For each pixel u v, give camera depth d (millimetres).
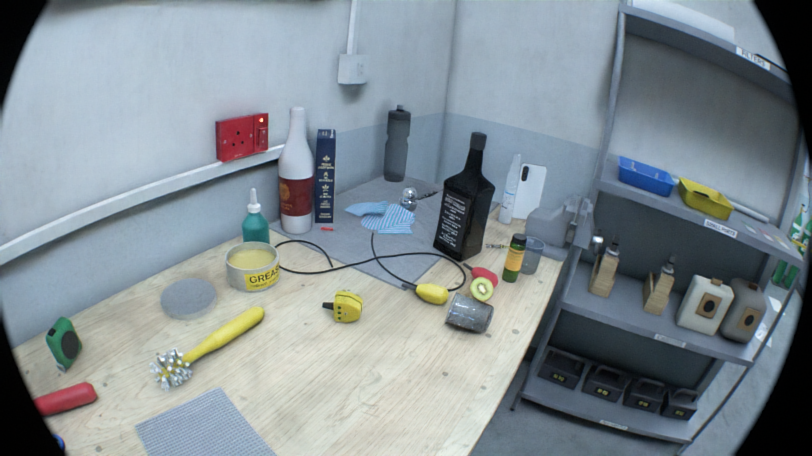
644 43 1057
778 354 1449
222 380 450
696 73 971
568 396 1345
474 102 1509
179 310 547
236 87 700
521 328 626
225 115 701
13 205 325
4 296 312
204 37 587
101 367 393
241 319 538
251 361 496
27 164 340
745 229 795
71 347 371
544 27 1251
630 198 970
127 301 547
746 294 862
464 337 599
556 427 1338
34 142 344
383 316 634
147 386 398
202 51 597
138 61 485
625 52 1113
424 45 1282
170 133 599
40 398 254
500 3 1304
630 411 1220
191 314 546
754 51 767
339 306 589
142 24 461
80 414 299
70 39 345
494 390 493
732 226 801
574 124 1319
